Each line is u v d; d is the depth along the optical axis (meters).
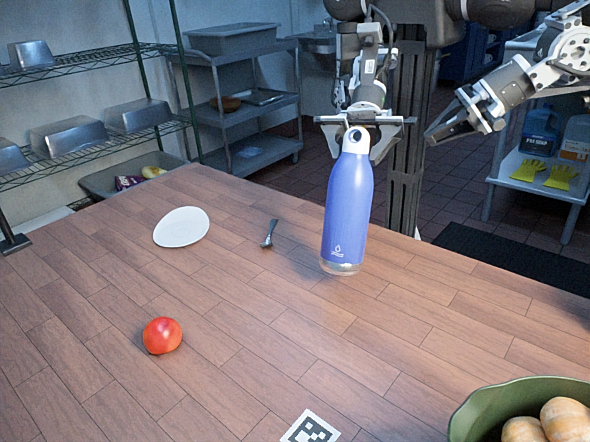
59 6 1.924
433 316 0.638
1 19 1.768
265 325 0.643
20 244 0.875
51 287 0.758
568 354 0.559
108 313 0.688
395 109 0.851
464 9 0.675
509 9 0.625
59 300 0.724
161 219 0.958
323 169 2.907
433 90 4.582
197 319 0.663
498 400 0.366
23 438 0.498
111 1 2.097
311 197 2.551
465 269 0.733
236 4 2.700
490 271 0.723
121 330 0.651
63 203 2.225
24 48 1.578
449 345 0.586
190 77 2.602
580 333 0.589
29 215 2.107
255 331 0.633
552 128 2.226
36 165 2.061
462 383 0.531
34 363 0.601
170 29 2.397
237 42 2.298
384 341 0.600
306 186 2.688
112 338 0.637
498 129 0.470
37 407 0.536
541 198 2.368
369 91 0.662
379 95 0.665
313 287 0.715
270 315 0.662
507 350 0.572
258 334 0.627
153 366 0.585
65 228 0.948
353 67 0.710
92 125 1.888
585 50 0.458
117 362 0.595
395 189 0.939
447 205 2.363
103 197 2.015
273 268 0.769
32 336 0.650
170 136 2.622
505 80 0.501
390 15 0.741
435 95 4.460
